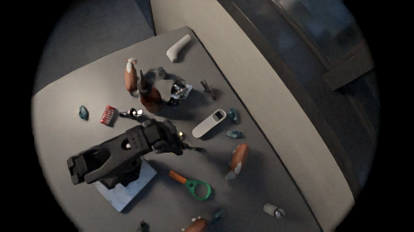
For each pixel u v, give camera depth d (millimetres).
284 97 426
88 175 238
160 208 459
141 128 268
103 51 1399
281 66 355
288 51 357
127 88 496
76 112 507
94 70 565
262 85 485
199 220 416
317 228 499
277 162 559
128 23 1541
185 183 482
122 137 266
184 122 555
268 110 518
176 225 450
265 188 524
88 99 528
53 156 448
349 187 327
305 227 496
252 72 497
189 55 646
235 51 521
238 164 466
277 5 392
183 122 554
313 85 337
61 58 1313
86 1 1575
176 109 565
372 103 359
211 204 484
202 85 578
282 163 591
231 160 538
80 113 491
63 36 1389
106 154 315
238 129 577
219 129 566
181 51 646
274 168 551
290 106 421
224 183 511
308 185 501
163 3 879
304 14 420
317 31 404
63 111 500
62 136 474
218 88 618
